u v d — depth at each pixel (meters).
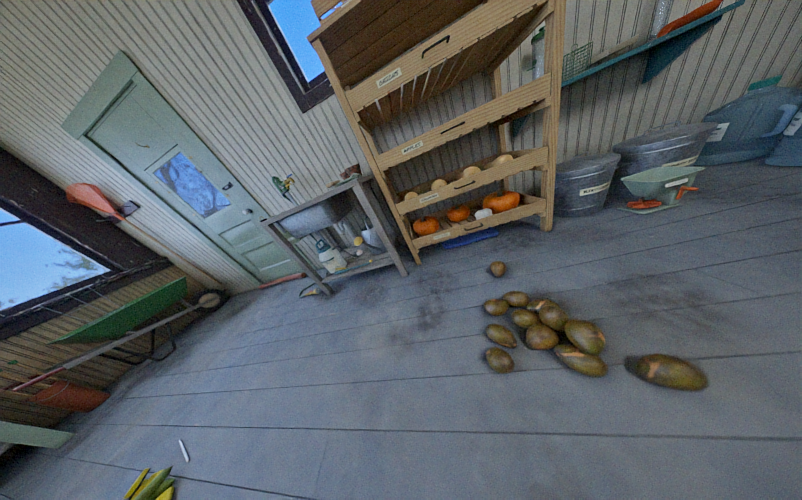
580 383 0.434
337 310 1.109
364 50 0.780
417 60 0.635
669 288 0.532
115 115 1.215
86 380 1.385
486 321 0.666
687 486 0.288
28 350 1.241
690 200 0.788
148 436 0.819
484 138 1.128
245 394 0.812
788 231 0.541
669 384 0.359
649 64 0.884
